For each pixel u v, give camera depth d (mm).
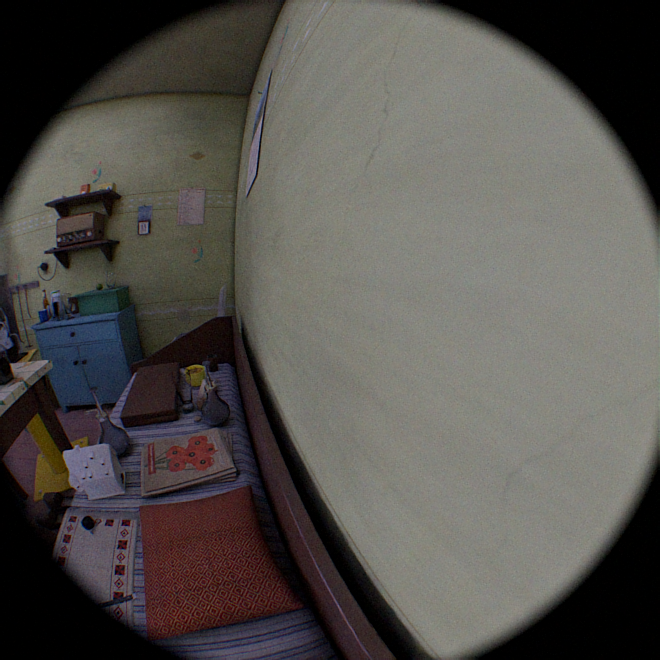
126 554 246
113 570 195
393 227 124
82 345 1019
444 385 103
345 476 211
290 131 282
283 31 331
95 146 808
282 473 320
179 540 286
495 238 71
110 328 1102
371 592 171
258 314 616
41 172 607
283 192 327
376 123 117
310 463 316
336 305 199
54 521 353
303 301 274
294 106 260
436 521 103
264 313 527
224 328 1232
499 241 70
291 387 362
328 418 237
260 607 213
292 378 351
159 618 132
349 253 171
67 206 852
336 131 163
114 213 1112
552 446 53
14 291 759
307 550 205
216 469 542
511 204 61
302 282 272
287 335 353
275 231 383
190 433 692
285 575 326
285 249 330
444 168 84
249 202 747
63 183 777
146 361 1069
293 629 201
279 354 417
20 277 777
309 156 223
